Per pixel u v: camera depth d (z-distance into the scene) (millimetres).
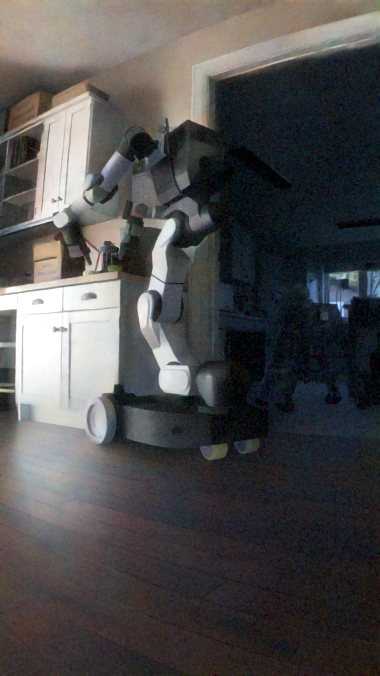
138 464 1585
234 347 5878
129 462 1612
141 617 595
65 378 2327
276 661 489
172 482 1355
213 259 2596
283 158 4688
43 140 2955
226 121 3925
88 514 1038
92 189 1965
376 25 2042
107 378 2178
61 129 2856
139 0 2366
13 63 2921
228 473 1473
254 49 2423
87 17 2497
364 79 3129
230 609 622
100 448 1851
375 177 5055
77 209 2064
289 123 3920
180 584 704
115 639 534
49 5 2350
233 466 1575
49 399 2391
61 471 1440
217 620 591
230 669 475
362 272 8054
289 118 3828
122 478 1386
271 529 960
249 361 6084
